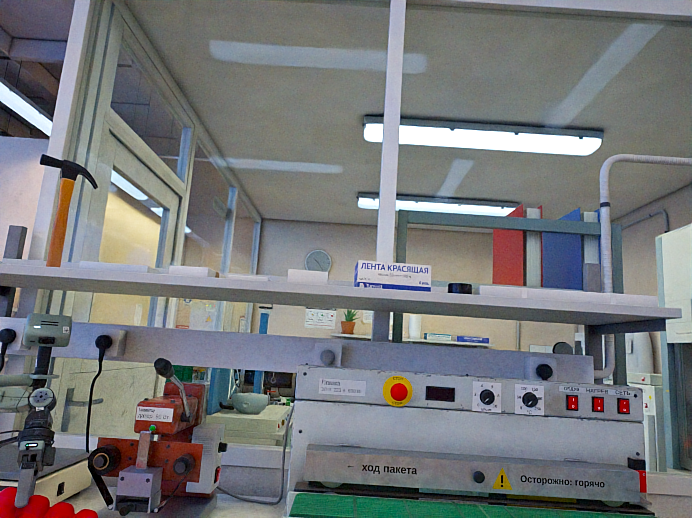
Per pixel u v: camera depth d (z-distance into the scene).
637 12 1.614
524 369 1.326
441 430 1.112
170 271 1.086
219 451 1.200
